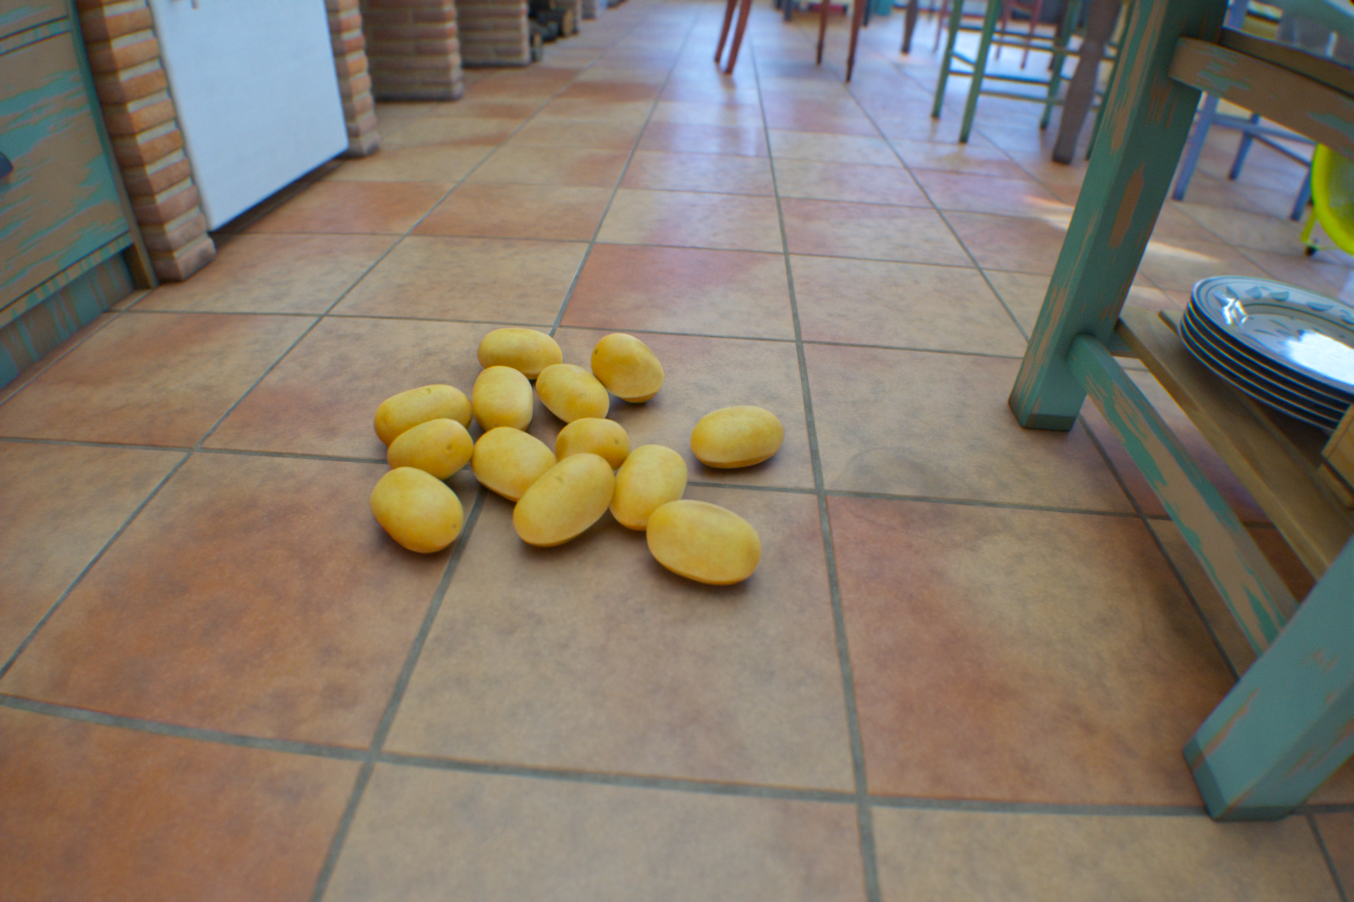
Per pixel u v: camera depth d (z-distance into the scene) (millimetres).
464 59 2661
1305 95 405
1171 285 1203
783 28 4238
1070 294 713
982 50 1783
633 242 1226
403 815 448
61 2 770
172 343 919
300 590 591
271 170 1268
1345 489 494
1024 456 775
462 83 2416
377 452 742
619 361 762
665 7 5196
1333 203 1321
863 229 1322
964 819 457
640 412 816
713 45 3388
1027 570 638
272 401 812
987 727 511
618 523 669
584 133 1836
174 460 722
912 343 970
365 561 620
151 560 611
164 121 974
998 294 1118
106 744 470
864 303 1064
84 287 952
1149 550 663
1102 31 1622
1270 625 441
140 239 1016
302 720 497
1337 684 360
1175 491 556
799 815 458
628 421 801
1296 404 546
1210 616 599
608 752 489
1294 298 675
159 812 436
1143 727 512
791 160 1689
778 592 608
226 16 1069
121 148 936
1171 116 591
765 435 712
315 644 549
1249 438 563
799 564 635
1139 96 585
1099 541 671
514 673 536
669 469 651
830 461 755
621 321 991
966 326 1019
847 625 582
